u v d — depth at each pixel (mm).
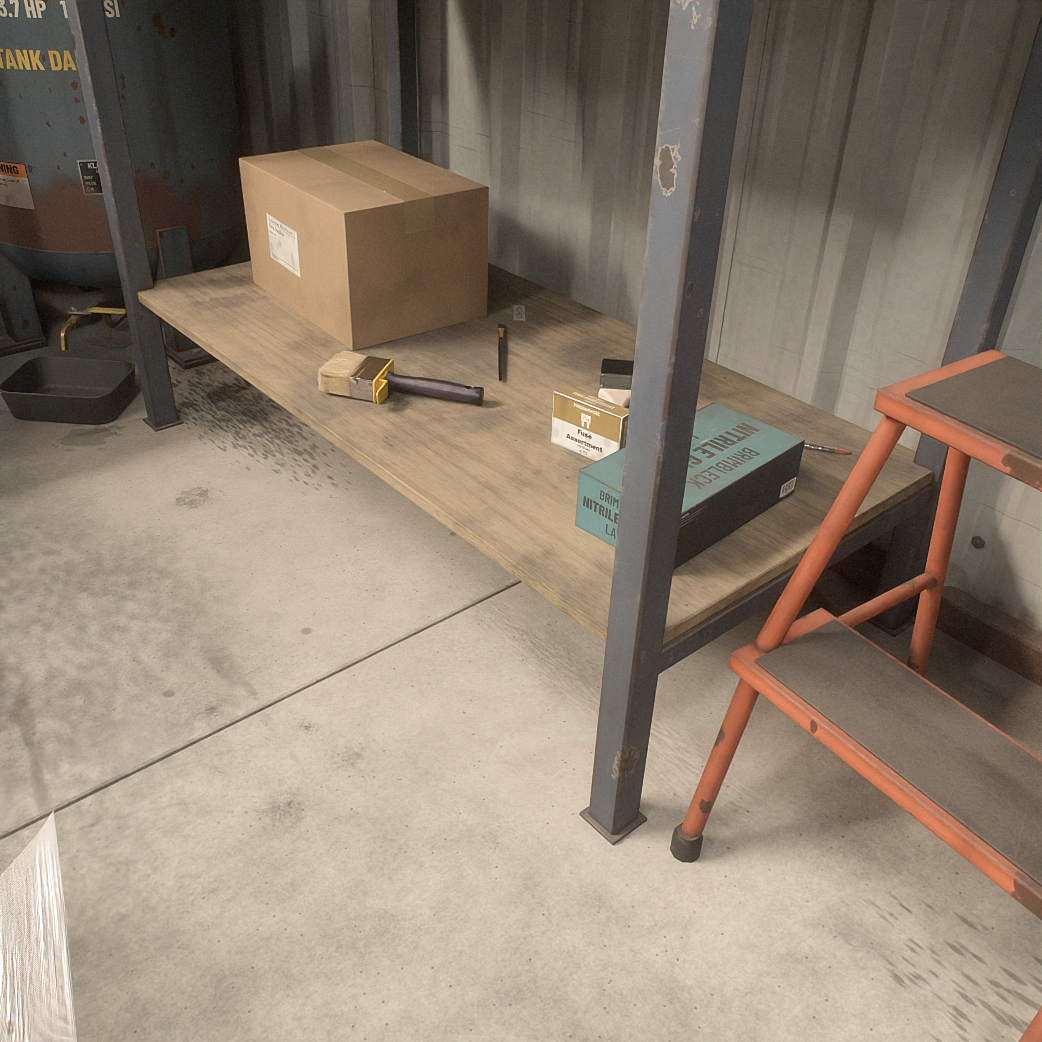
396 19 1688
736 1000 895
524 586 1394
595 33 1449
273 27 2159
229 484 1590
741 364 1489
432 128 1840
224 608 1331
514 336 1501
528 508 1105
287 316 1535
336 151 1592
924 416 812
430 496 1119
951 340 1129
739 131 1347
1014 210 1028
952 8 1090
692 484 1025
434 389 1299
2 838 1020
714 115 651
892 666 898
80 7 1370
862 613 996
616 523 1029
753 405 1336
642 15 1409
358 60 1933
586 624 957
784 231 1353
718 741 964
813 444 1235
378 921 949
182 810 1050
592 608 961
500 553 1034
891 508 1165
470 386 1304
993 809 764
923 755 809
